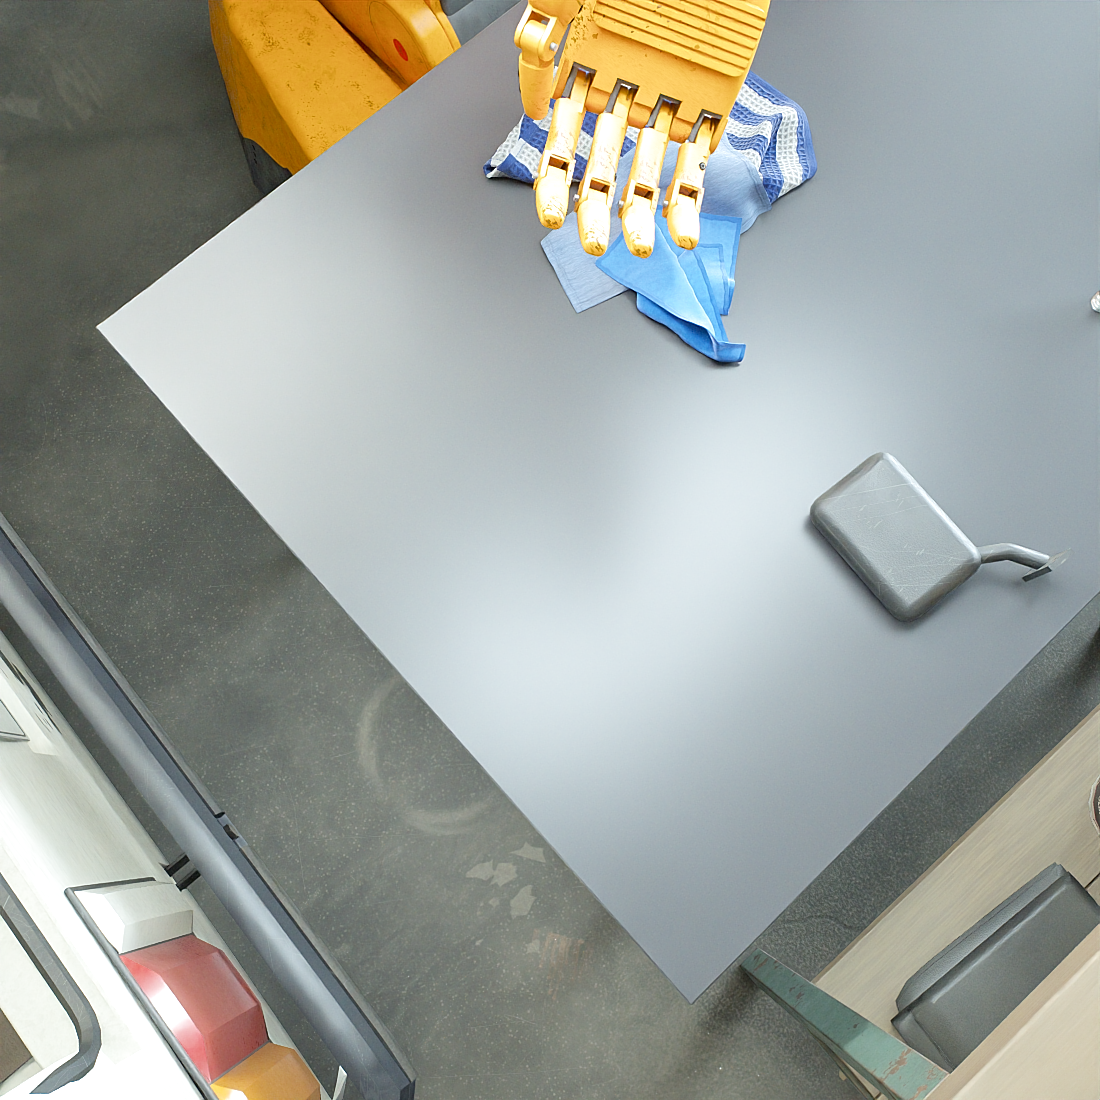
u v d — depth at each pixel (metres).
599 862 0.816
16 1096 0.700
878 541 0.841
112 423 1.687
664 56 0.449
